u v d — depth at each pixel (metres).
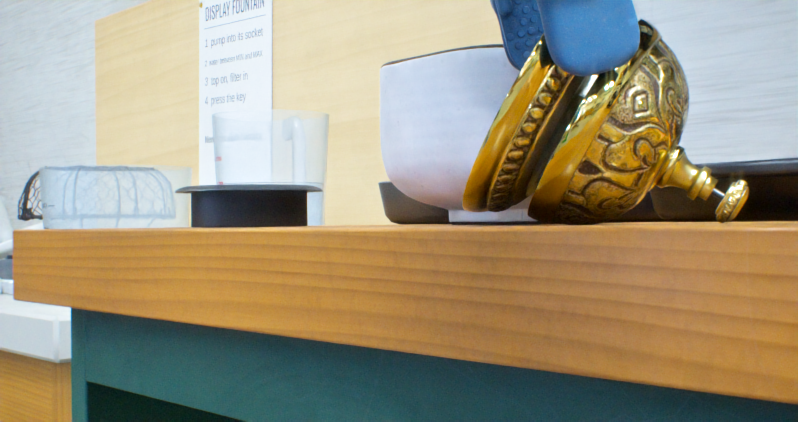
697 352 0.288
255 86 1.639
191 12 1.792
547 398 0.372
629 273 0.305
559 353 0.325
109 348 0.640
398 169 0.521
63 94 2.264
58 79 2.284
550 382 0.370
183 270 0.504
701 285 0.286
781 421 0.304
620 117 0.389
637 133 0.392
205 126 1.756
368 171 1.429
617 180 0.398
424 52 1.341
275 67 1.599
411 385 0.427
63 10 2.261
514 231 0.339
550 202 0.406
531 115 0.387
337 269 0.411
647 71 0.395
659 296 0.297
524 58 0.469
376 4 1.413
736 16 1.030
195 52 1.783
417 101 0.504
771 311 0.271
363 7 1.435
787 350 0.267
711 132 1.052
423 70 0.502
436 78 0.497
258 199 0.591
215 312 0.482
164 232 0.519
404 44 1.370
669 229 0.294
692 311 0.289
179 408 0.701
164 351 0.587
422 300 0.373
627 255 0.305
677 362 0.292
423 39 1.342
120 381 0.629
